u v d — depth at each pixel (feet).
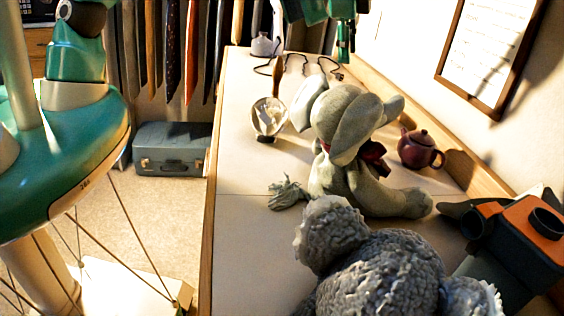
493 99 1.674
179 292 3.442
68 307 2.661
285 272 1.170
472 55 1.843
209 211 1.400
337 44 1.797
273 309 1.020
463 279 0.495
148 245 4.536
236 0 4.080
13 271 2.065
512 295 0.881
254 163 1.791
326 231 0.609
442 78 2.151
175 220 5.104
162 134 6.011
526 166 1.441
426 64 2.421
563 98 1.200
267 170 1.749
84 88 1.689
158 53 5.223
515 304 0.871
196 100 6.736
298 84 3.133
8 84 1.242
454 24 1.974
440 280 0.508
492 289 0.449
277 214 1.452
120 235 4.584
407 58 2.714
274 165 1.803
